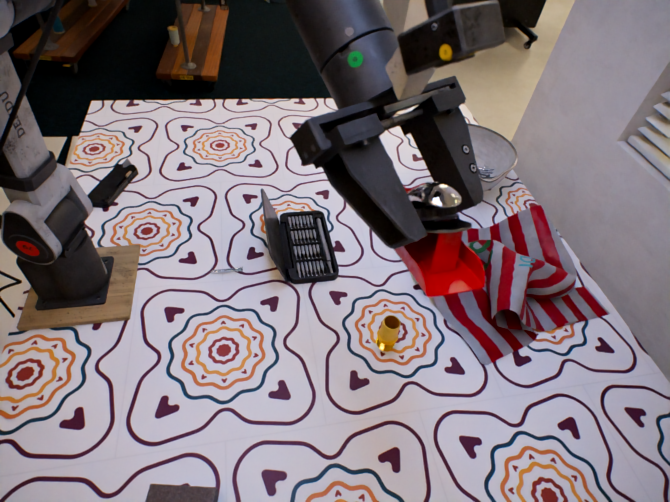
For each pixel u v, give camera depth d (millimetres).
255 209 791
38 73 2689
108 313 607
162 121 954
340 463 511
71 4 3127
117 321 610
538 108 986
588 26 829
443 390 585
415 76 264
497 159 885
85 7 3113
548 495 508
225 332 614
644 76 725
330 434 532
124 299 625
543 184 992
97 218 740
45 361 561
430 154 323
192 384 559
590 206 863
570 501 505
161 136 916
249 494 480
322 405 556
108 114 953
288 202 812
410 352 620
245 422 532
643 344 772
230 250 719
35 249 516
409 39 241
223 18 3207
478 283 293
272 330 623
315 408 552
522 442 547
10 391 532
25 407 521
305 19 282
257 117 1000
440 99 307
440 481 507
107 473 481
